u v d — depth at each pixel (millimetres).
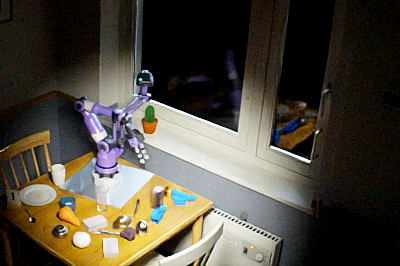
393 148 2254
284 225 2747
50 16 3262
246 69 2775
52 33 3322
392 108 2178
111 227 2526
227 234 2871
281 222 2753
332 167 2471
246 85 2807
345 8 2345
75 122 3500
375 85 2216
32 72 3295
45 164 3640
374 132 2287
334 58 2461
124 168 2971
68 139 3605
